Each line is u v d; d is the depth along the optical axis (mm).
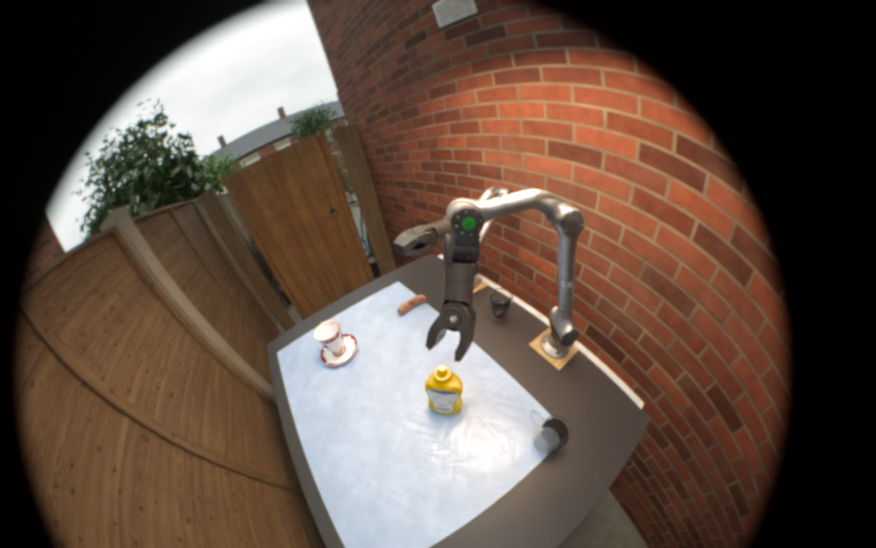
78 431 137
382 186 1679
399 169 1311
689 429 405
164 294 606
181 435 491
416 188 1316
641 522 705
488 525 454
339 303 1075
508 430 579
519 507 459
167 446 424
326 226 1907
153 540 216
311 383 817
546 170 540
